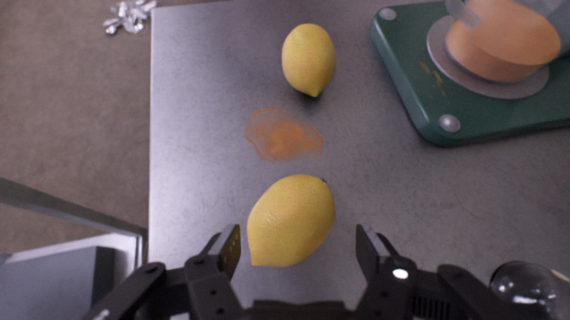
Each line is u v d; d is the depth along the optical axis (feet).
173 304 0.333
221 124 0.860
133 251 2.739
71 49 4.901
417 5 1.059
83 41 5.003
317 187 0.586
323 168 0.805
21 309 2.202
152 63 0.966
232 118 0.872
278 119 0.877
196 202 0.743
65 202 1.825
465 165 0.828
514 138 0.880
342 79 0.966
